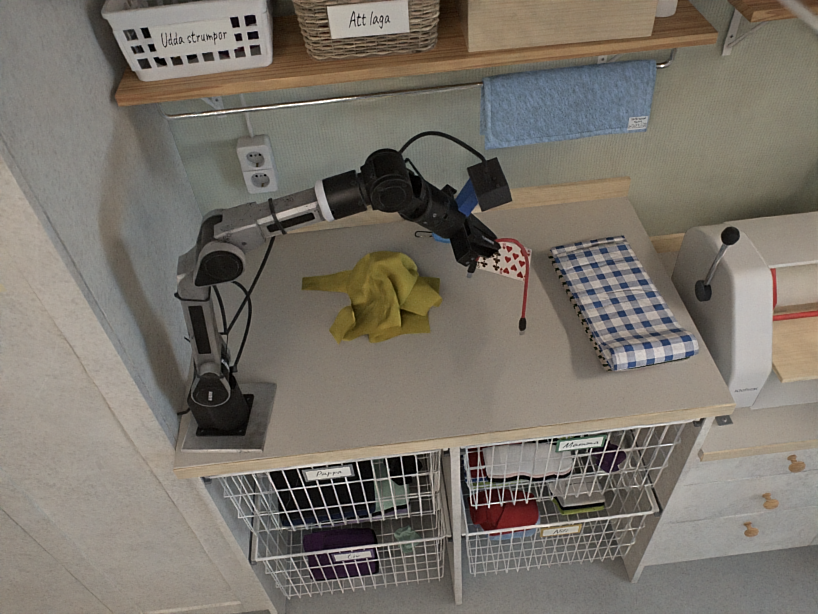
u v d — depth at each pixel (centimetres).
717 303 133.7
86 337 97.4
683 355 122.0
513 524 180.8
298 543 200.8
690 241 142.5
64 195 88.9
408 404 123.4
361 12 103.8
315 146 144.9
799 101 148.3
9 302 92.2
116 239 104.4
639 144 152.5
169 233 130.2
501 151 150.4
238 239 91.3
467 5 104.7
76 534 140.6
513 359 129.0
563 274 139.1
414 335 134.8
